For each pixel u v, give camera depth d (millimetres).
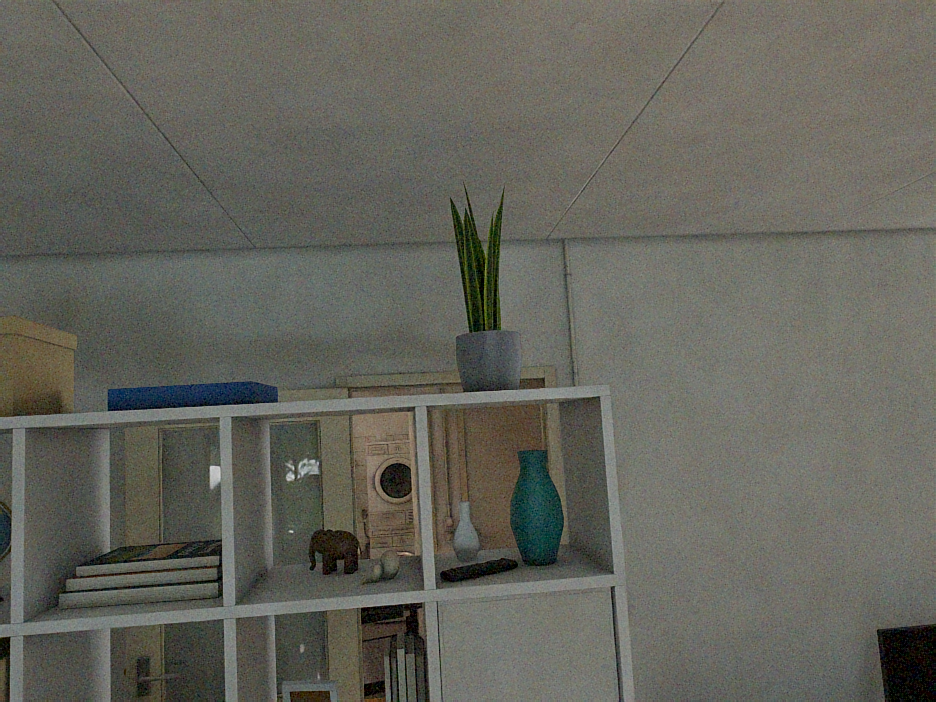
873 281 2891
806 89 1584
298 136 1677
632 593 2644
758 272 2845
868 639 2714
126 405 1312
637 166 2013
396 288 2690
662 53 1390
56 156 1709
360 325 2660
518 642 1258
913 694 2449
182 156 1754
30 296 2553
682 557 2679
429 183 2053
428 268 2712
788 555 2721
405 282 2696
